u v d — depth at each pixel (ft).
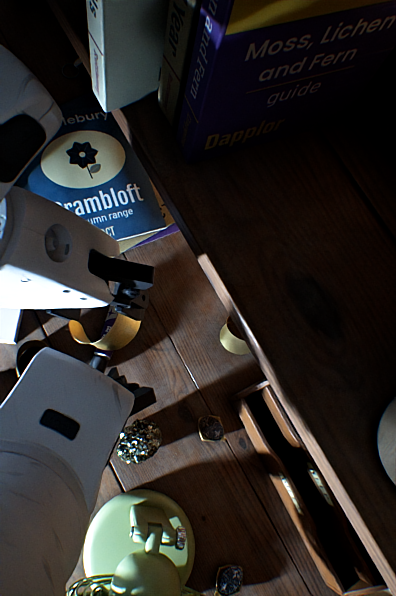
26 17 2.663
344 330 0.996
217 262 0.994
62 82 2.576
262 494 2.114
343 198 1.093
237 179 1.062
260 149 1.096
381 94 1.090
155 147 1.052
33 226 0.749
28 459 0.732
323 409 0.938
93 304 0.970
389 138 1.128
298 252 1.032
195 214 1.019
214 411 2.188
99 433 0.809
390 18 0.836
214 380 2.230
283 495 2.061
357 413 0.947
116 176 2.374
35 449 0.770
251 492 2.109
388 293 1.039
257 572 2.017
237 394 2.066
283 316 0.982
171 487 2.061
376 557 0.900
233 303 0.976
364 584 1.863
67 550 0.690
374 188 1.116
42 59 2.598
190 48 0.854
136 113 1.070
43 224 0.767
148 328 2.252
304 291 1.007
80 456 0.797
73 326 1.233
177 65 0.907
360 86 1.027
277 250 1.025
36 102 0.596
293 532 2.088
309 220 1.061
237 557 2.022
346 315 1.007
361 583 1.880
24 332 2.153
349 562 1.949
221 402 2.205
